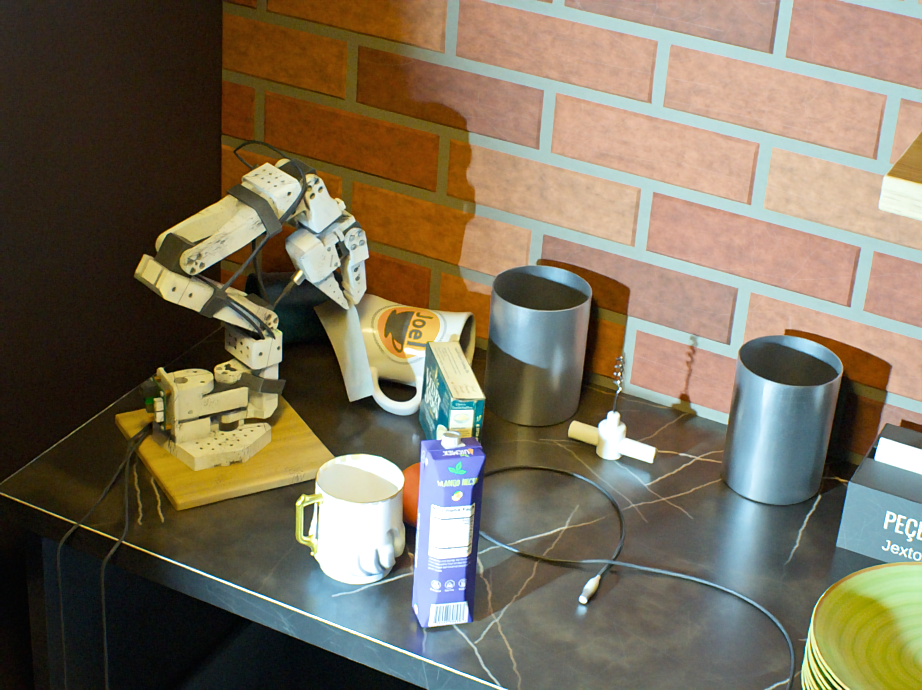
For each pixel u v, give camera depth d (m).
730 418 1.746
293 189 1.657
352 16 1.881
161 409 1.696
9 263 1.746
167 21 1.872
